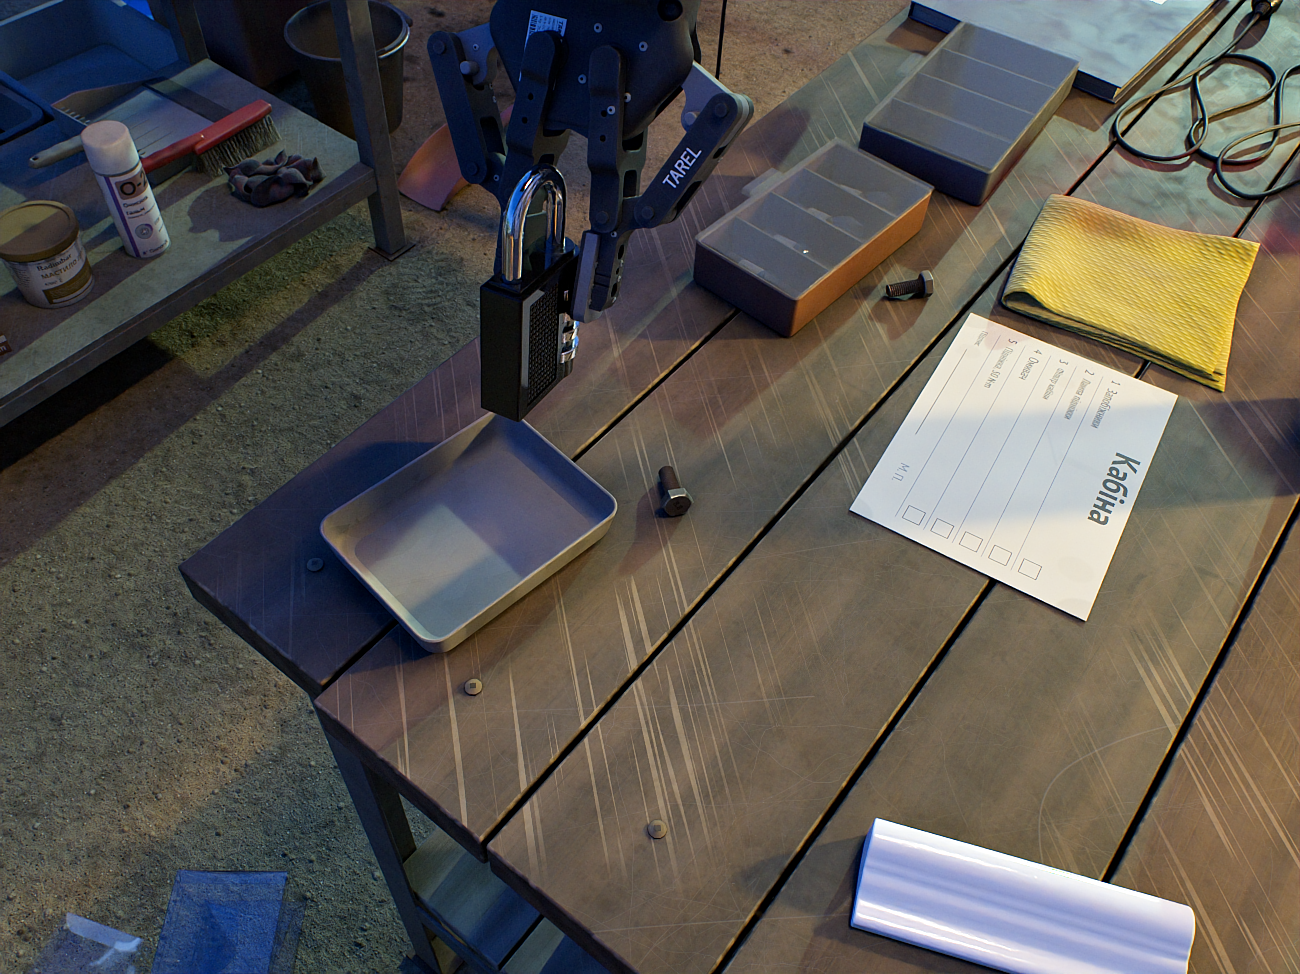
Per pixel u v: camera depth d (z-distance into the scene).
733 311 0.784
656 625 0.619
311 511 0.659
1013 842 0.549
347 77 1.728
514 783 0.558
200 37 1.998
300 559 0.637
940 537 0.664
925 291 0.790
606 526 0.638
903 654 0.613
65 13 2.286
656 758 0.569
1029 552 0.659
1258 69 1.013
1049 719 0.592
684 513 0.667
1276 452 0.719
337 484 0.672
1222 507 0.688
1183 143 0.934
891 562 0.652
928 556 0.656
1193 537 0.673
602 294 0.452
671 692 0.593
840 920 0.522
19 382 1.514
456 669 0.597
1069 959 0.508
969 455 0.705
